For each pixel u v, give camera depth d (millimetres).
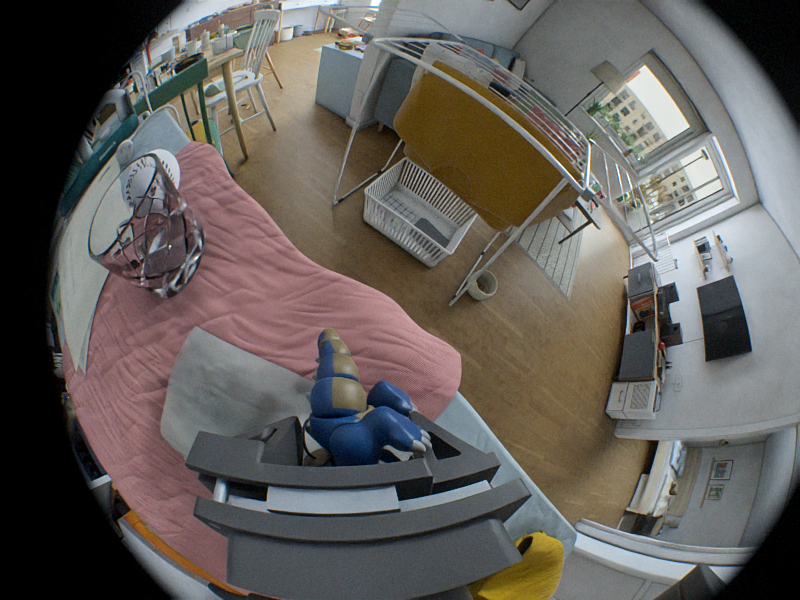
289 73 1106
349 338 165
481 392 1176
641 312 2037
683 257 1905
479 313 1289
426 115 462
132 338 65
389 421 83
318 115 1149
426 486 58
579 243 2018
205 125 291
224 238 133
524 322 1421
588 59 1165
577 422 1455
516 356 1331
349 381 102
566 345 1561
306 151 1061
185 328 104
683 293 1733
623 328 2116
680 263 1929
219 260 129
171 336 94
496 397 1207
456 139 495
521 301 1452
